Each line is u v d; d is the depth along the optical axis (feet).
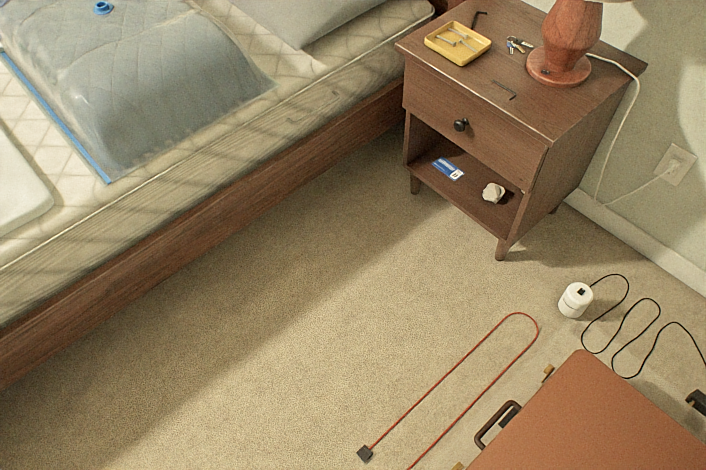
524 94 3.908
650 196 4.927
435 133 5.535
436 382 4.679
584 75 3.943
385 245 5.535
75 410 4.627
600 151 5.070
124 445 4.444
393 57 5.140
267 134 4.551
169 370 4.815
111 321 5.118
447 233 5.599
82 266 4.033
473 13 4.520
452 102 4.292
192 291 5.284
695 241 4.831
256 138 4.488
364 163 6.210
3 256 3.556
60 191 3.807
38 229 3.647
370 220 5.728
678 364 4.704
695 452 3.726
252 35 4.827
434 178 5.408
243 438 4.450
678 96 4.180
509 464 3.720
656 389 4.582
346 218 5.753
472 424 4.461
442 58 4.179
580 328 4.933
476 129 4.258
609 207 5.386
